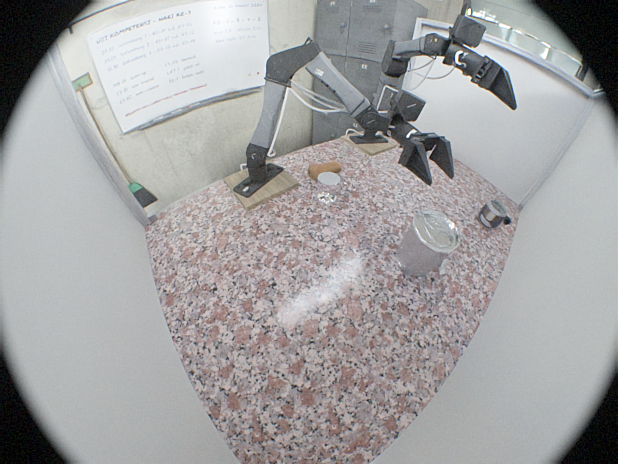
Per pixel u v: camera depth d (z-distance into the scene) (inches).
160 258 18.96
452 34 9.90
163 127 51.89
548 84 12.56
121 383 5.91
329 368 13.87
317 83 68.52
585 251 6.08
